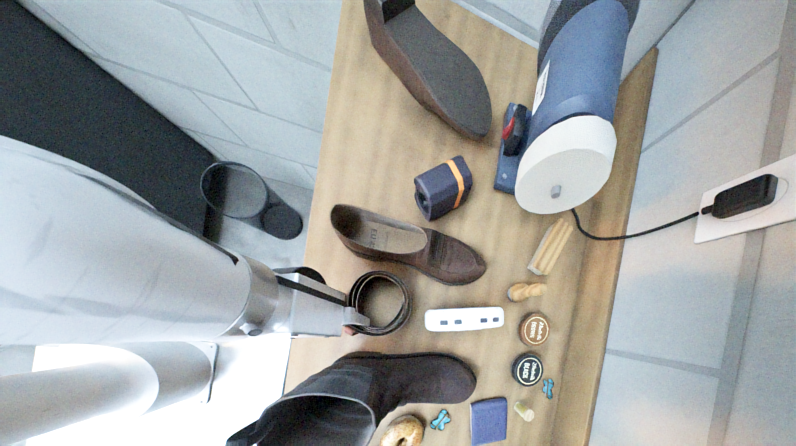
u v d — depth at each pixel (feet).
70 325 0.250
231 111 2.170
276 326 0.517
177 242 0.320
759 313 0.691
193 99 2.101
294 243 3.509
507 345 1.337
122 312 0.275
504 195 1.271
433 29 0.900
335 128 1.033
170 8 1.408
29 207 0.209
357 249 0.949
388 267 1.132
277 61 1.626
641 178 1.166
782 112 0.714
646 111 1.173
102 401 0.752
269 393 1.174
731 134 0.828
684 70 1.038
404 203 1.133
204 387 1.083
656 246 1.034
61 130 1.757
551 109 0.819
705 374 0.798
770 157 0.724
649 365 0.987
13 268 0.203
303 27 1.392
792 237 0.651
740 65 0.837
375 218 0.963
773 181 0.662
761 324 0.684
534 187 0.968
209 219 3.217
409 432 1.108
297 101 1.935
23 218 0.204
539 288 1.017
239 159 2.980
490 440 1.314
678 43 1.087
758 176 0.682
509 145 1.114
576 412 1.287
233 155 2.909
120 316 0.276
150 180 2.348
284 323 0.529
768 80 0.753
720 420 0.743
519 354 1.362
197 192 2.829
